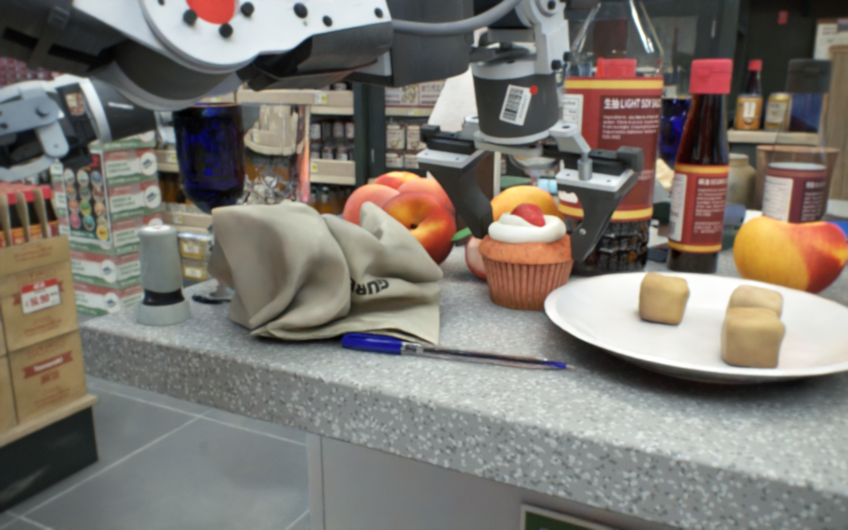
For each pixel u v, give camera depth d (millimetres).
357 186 2841
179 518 1759
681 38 2673
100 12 277
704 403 383
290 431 2197
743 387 403
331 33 330
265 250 458
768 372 363
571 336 484
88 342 507
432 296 530
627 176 468
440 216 614
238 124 530
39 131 597
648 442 342
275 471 1971
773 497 315
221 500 1834
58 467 1908
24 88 598
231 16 306
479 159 543
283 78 357
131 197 3167
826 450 334
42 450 1859
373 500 764
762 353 403
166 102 345
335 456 775
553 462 361
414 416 393
